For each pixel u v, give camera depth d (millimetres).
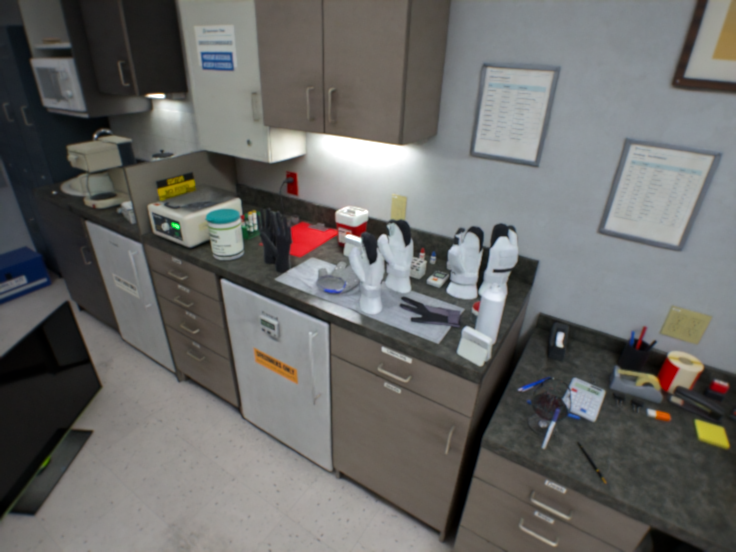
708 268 1212
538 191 1403
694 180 1143
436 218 1663
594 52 1157
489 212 1530
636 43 1095
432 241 1693
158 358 2342
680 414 1205
